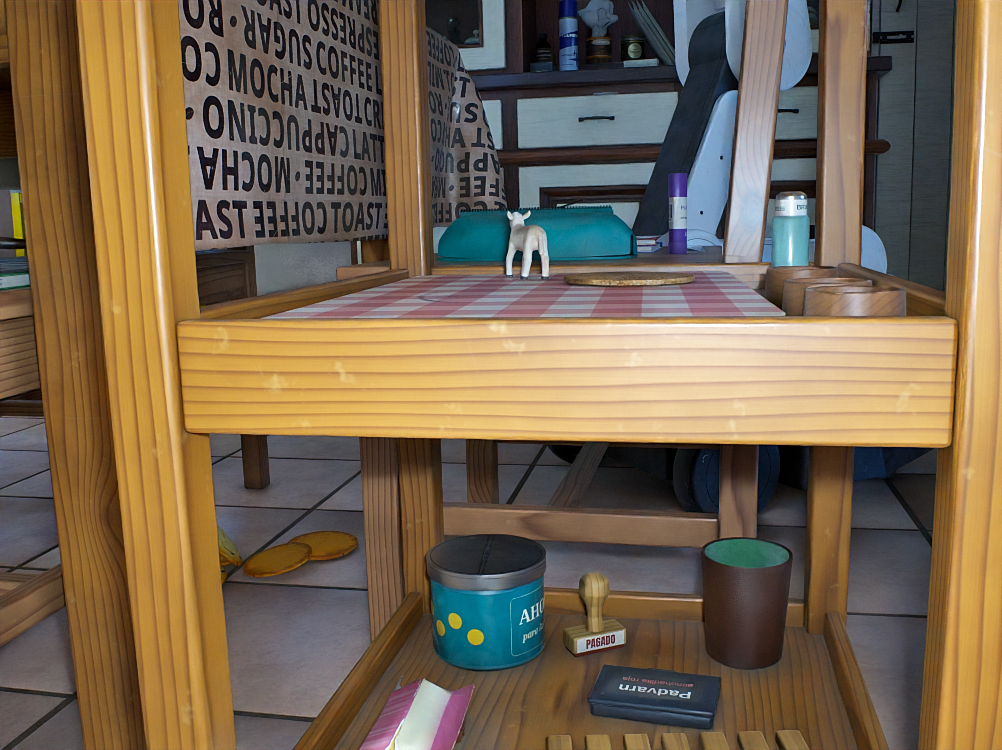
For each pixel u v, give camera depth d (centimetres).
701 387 38.4
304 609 122.3
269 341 41.7
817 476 79.6
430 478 86.3
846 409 37.5
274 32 85.9
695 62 166.1
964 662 37.6
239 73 79.1
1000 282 35.0
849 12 73.0
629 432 39.3
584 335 39.0
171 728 45.5
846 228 75.8
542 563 78.0
